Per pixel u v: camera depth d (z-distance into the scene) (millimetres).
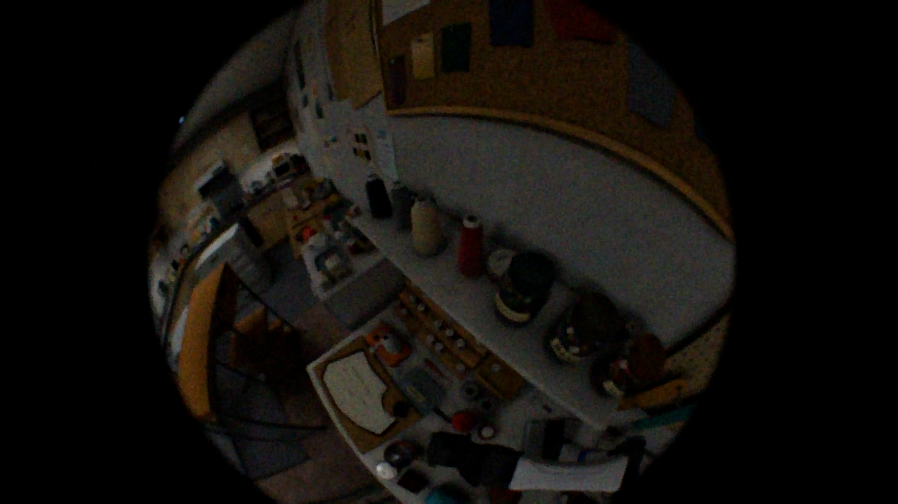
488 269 313
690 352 94
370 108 420
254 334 943
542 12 62
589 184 186
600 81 90
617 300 224
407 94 289
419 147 388
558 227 259
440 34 156
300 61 546
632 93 72
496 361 615
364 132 520
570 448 246
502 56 141
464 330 616
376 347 639
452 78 210
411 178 484
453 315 289
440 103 258
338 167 967
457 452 214
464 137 290
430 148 366
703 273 82
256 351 854
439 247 359
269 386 1035
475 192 351
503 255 331
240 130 1183
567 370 205
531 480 134
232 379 841
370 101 399
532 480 133
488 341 251
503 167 274
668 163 82
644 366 105
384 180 610
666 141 72
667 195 105
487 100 203
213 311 516
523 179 260
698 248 85
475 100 215
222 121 957
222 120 947
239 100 931
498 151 262
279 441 659
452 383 581
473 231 260
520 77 150
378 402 524
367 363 623
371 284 715
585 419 154
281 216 2180
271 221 2087
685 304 115
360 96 405
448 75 209
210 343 401
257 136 1512
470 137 281
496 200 325
